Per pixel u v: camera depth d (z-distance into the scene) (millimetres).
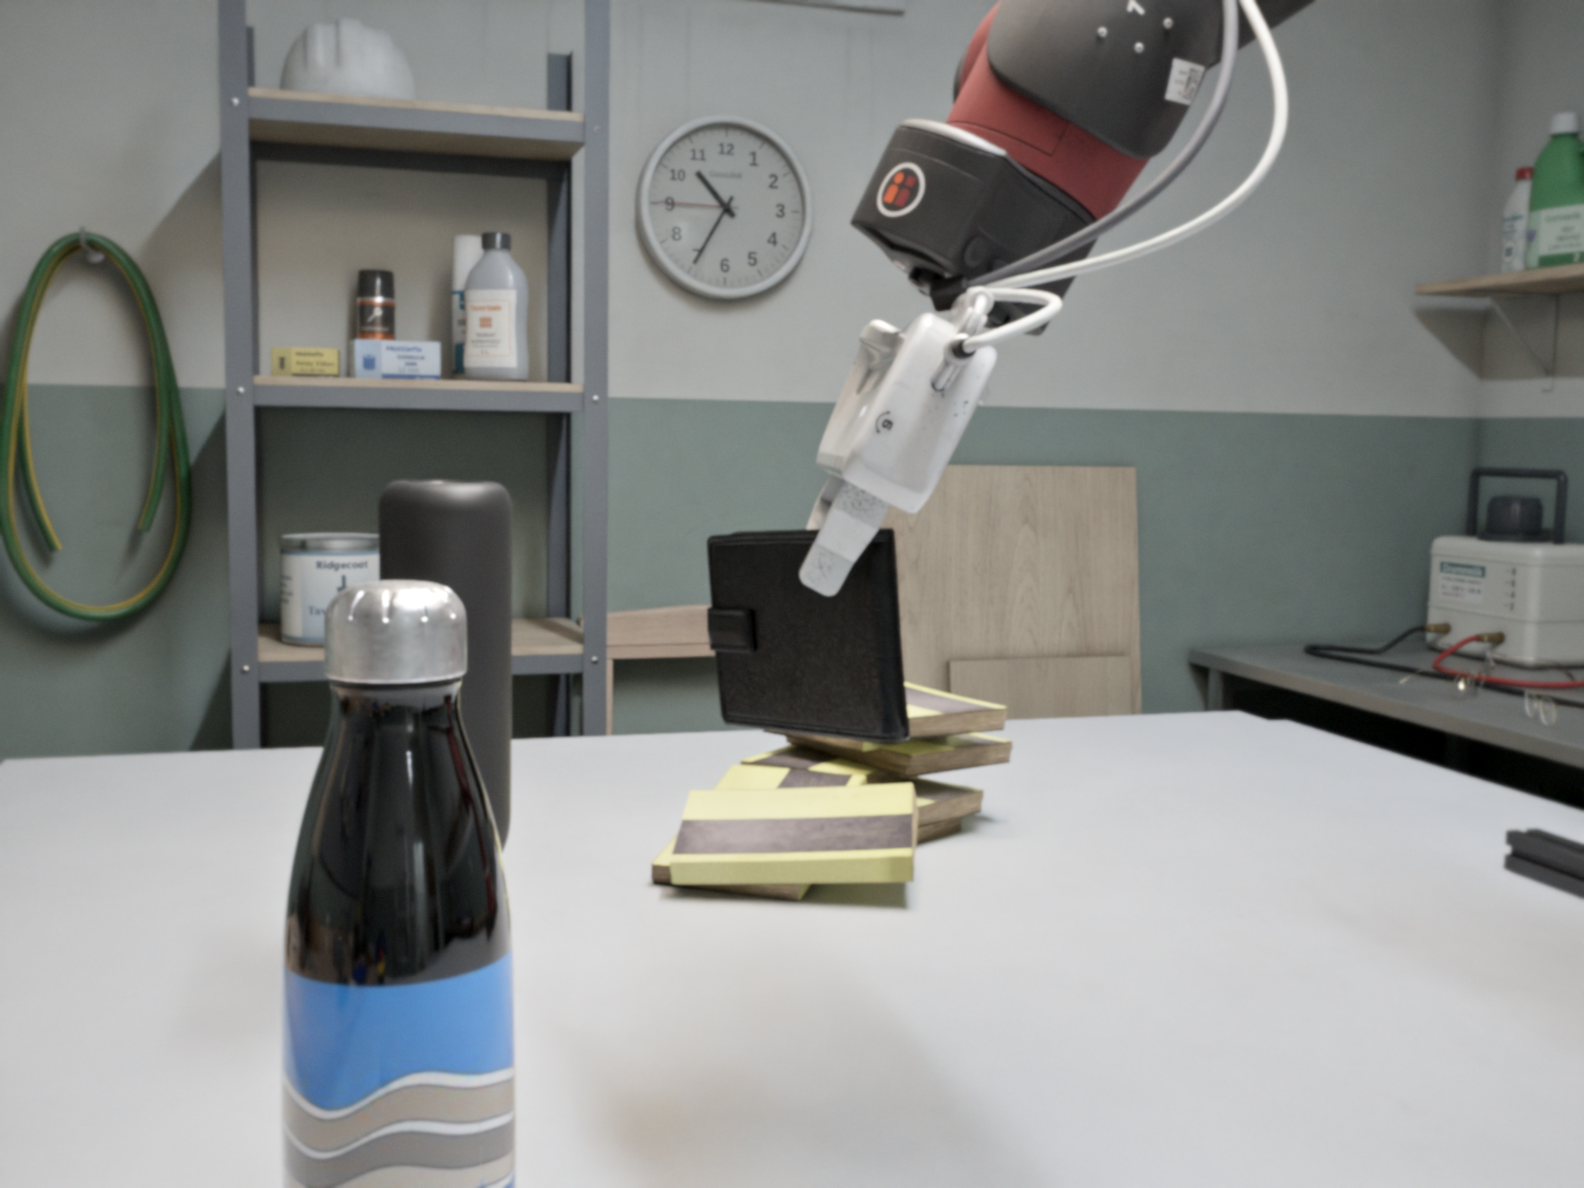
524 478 2591
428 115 2148
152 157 2374
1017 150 649
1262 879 1120
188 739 2475
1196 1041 816
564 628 2481
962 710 1198
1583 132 2883
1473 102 3071
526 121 2188
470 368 2272
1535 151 2996
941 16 2726
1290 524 3044
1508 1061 797
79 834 1187
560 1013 840
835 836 1060
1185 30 650
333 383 2146
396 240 2492
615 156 2582
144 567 2430
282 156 2421
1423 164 3051
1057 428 2874
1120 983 901
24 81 2312
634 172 2594
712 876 1042
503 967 470
